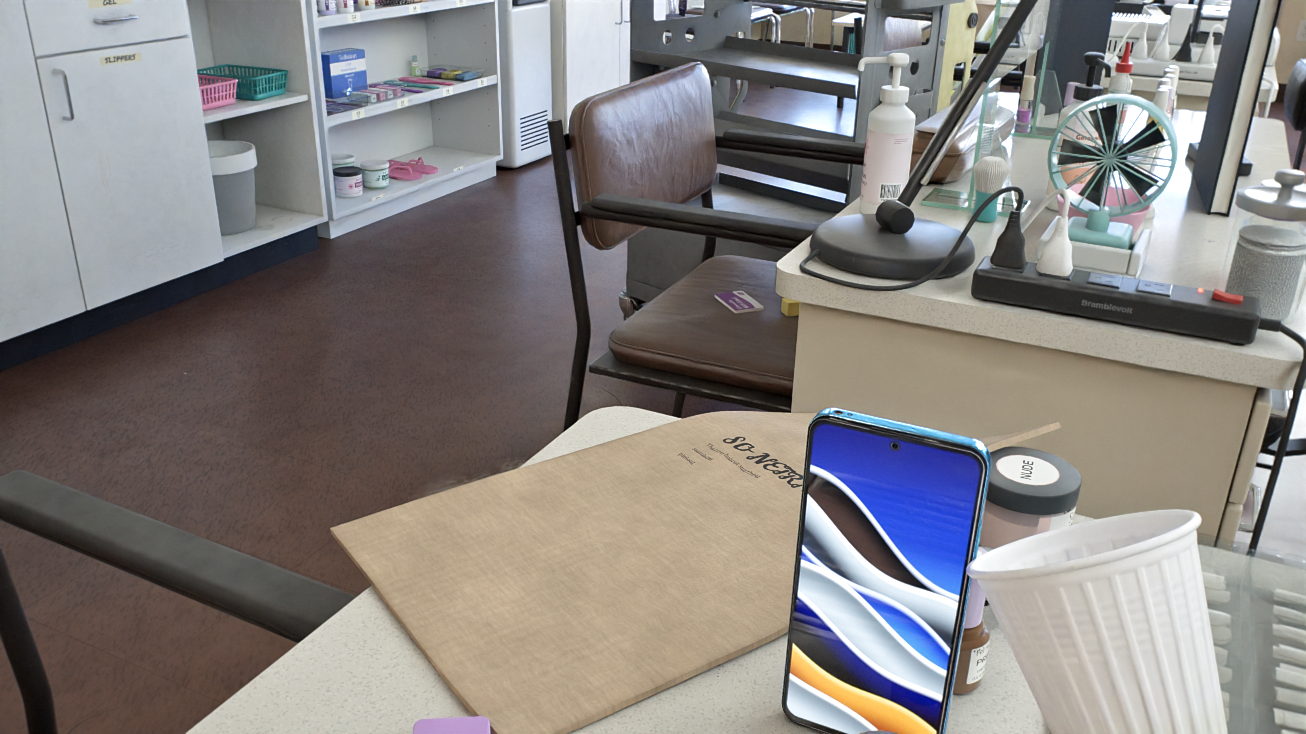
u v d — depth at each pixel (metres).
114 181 2.737
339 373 2.673
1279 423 1.569
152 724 1.572
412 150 4.404
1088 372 1.038
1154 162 1.599
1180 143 1.720
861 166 2.307
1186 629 0.393
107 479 2.192
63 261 2.655
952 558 0.456
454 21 4.256
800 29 7.437
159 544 0.782
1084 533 0.465
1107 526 0.461
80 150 2.636
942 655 0.474
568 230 1.687
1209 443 1.012
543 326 2.976
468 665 0.551
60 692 1.628
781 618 0.586
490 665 0.551
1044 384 1.062
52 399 2.512
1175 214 1.348
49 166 2.573
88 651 1.714
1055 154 1.139
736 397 1.681
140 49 2.728
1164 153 1.654
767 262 2.105
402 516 0.678
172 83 2.833
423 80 4.140
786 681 0.516
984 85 1.118
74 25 2.562
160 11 2.763
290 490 2.168
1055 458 0.662
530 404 2.539
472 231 3.744
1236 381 0.963
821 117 5.644
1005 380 1.078
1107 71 1.253
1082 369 1.040
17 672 0.944
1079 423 1.060
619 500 0.699
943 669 0.476
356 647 0.569
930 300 1.062
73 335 2.800
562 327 2.972
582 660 0.556
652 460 0.748
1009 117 1.648
